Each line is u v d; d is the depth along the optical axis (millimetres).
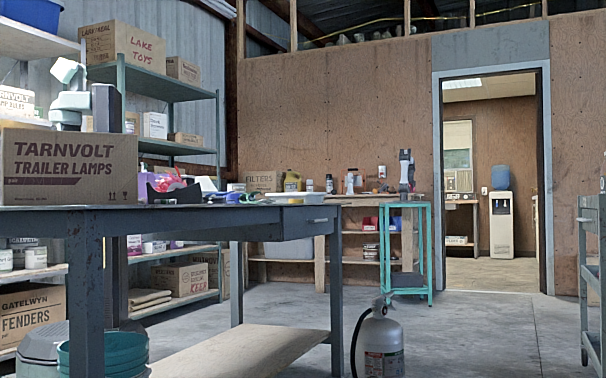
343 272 5314
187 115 5284
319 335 2438
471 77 4901
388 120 5138
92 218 1044
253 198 2126
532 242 7652
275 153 5622
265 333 2491
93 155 1258
